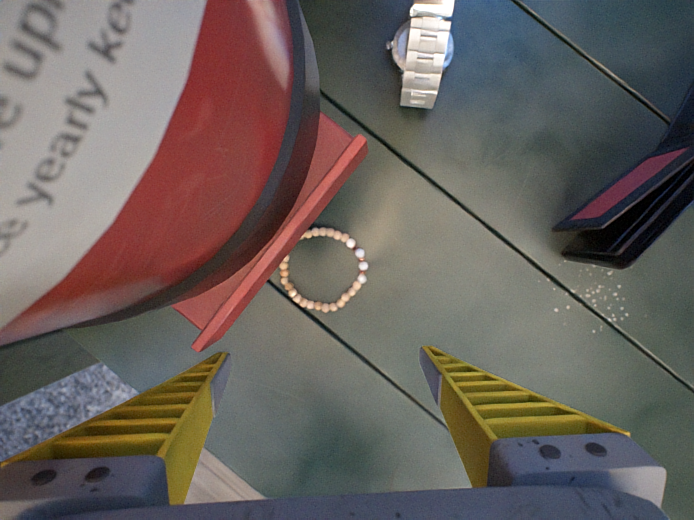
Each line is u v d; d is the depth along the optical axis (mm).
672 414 304
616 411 306
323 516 78
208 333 146
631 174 283
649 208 242
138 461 97
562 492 84
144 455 99
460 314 310
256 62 90
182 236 94
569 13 296
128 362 327
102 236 67
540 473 94
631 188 257
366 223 311
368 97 307
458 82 303
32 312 71
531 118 301
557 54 298
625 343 304
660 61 294
